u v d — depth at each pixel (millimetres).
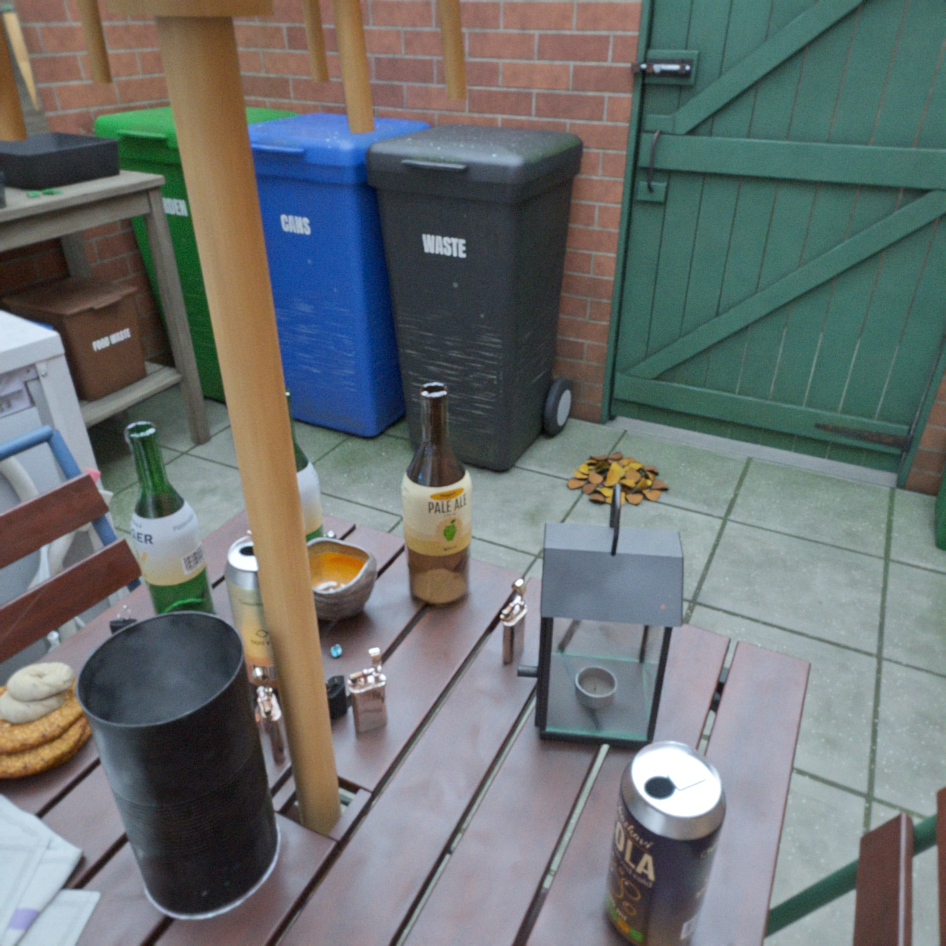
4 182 2070
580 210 2464
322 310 2445
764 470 2517
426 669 779
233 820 541
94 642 812
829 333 2331
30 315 2248
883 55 1977
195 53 357
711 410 2584
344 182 2147
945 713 1670
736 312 2403
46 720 680
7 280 2371
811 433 2473
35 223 1954
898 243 2148
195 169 383
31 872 597
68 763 685
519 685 761
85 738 703
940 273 2138
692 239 2379
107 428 2743
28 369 1107
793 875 1362
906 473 2399
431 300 2242
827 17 1976
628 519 2276
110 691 541
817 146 2108
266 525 491
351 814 643
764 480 2462
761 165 2187
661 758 515
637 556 627
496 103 2427
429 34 2422
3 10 2151
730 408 2552
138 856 550
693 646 809
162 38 358
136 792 502
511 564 2093
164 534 755
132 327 2388
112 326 2322
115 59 2524
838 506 2340
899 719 1655
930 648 1834
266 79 2744
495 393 2314
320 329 2490
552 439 2689
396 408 2740
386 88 2563
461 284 2169
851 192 2141
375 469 2511
